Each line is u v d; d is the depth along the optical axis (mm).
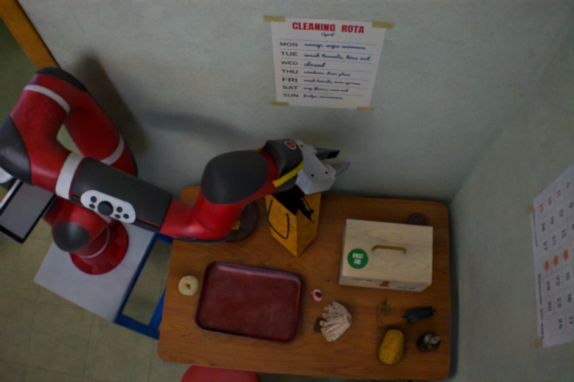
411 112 1127
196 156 1438
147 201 903
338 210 1535
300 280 1438
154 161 1493
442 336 1371
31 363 2018
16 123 854
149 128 1300
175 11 873
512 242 1055
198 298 1437
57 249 1555
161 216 907
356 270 1338
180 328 1403
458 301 1423
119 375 2001
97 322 2095
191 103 1169
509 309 1033
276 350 1372
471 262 1337
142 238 1565
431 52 921
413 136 1228
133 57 1011
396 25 863
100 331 2079
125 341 2061
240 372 1587
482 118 1117
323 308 1417
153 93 1138
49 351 2041
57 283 1509
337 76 1021
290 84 1063
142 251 1547
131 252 1547
